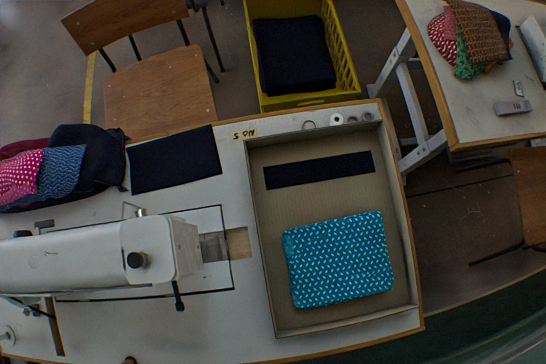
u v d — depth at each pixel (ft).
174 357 2.119
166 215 1.477
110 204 2.326
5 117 5.175
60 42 5.447
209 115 3.469
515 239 4.617
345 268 2.106
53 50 5.417
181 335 2.151
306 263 2.117
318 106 2.438
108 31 2.970
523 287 3.821
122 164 2.329
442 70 2.497
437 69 2.498
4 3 5.910
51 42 5.464
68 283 1.406
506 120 2.416
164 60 3.613
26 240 1.443
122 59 5.287
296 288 2.089
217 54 4.768
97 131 2.281
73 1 5.666
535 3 2.718
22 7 5.786
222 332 2.156
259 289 2.210
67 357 2.096
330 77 4.772
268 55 4.818
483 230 4.663
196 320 2.172
